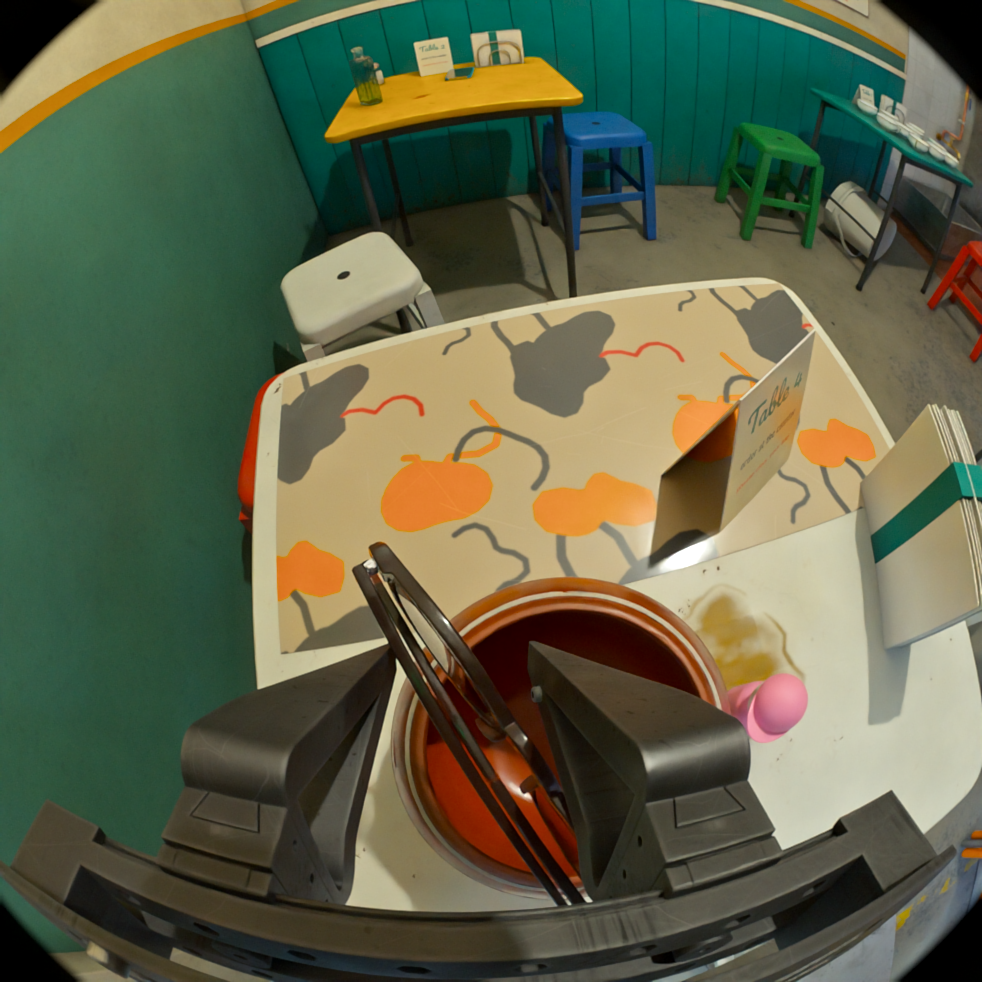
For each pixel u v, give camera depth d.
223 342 0.958
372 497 0.385
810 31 0.868
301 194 1.537
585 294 1.479
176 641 0.655
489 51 0.979
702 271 1.493
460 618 0.213
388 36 1.086
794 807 0.237
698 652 0.183
